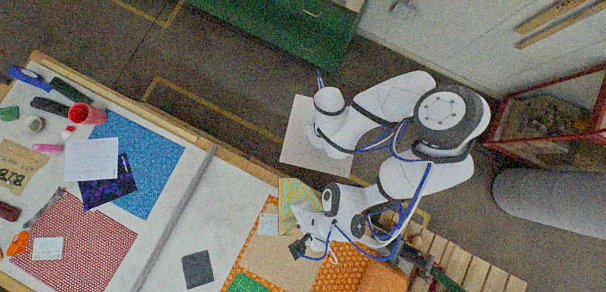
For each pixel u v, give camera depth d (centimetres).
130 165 95.5
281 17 143.2
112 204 93.5
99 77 193.5
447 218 180.9
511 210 169.7
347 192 58.7
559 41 124.7
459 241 178.8
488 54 155.2
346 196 57.2
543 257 177.8
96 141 96.6
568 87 149.3
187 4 202.8
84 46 197.0
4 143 96.3
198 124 189.0
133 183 94.5
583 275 176.3
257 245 91.7
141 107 98.8
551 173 147.8
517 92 169.4
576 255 178.1
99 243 91.5
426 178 38.0
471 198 183.1
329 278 90.5
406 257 78.7
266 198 94.3
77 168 95.1
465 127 30.3
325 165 95.4
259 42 198.7
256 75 194.8
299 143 96.5
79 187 94.1
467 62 171.1
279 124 189.6
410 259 78.8
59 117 98.0
